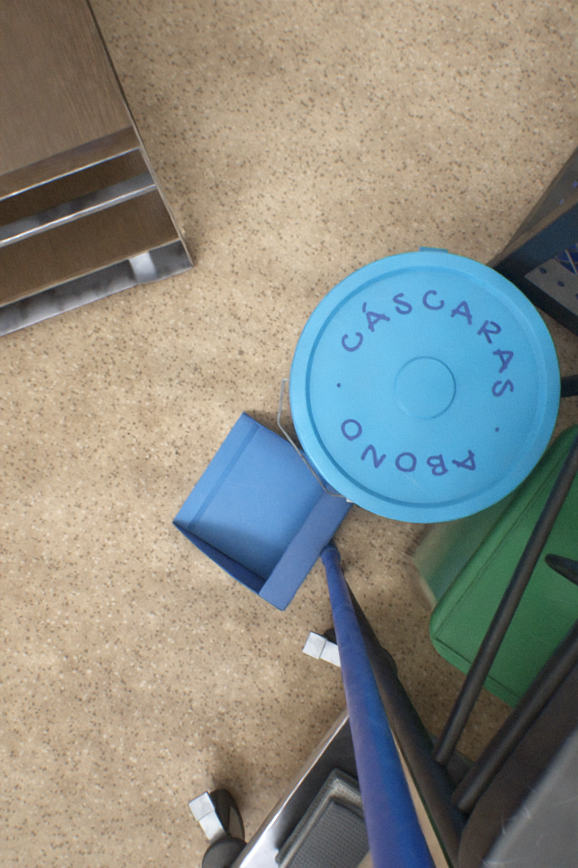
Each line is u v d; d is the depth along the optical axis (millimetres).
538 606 641
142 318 964
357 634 433
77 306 934
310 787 805
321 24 963
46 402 963
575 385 574
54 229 799
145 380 965
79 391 963
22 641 966
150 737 971
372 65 965
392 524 974
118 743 971
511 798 283
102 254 801
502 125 970
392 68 966
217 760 973
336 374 580
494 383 582
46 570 966
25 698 967
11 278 799
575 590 641
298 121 964
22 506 964
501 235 972
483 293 582
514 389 583
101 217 800
